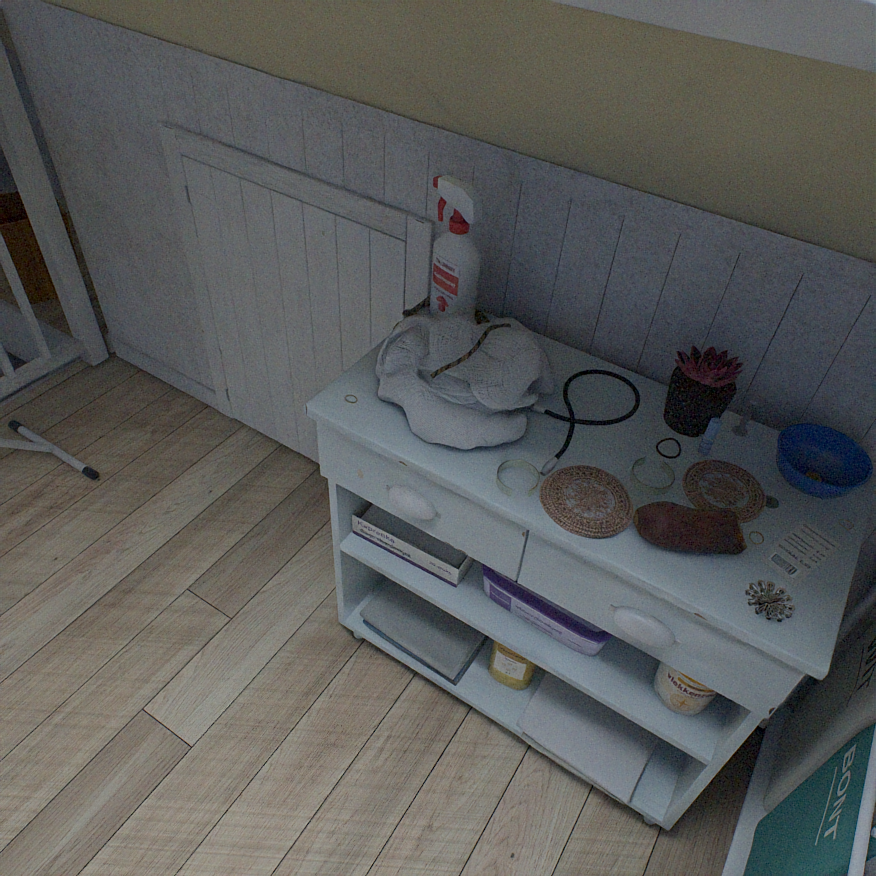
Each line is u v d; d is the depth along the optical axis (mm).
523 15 686
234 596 1720
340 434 1135
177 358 2148
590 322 1278
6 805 1369
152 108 1575
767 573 948
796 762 1249
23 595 1688
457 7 729
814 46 346
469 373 1037
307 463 2042
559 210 1184
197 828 1360
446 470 1044
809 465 1088
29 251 2371
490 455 1071
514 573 1097
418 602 1579
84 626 1641
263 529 1867
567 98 845
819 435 1082
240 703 1536
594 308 1257
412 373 1077
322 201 1440
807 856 989
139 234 1881
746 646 914
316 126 1357
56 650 1596
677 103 736
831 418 1138
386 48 936
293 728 1505
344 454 1162
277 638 1649
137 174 1738
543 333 1349
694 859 1376
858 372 1073
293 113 1370
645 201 1082
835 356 1079
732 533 928
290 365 1830
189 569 1766
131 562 1770
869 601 1210
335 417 1109
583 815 1418
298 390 1875
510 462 1048
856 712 1081
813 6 318
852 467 1054
